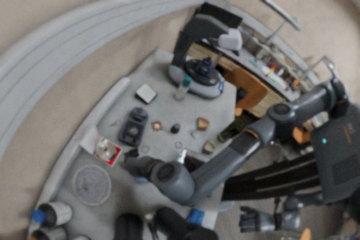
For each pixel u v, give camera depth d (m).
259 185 0.721
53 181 0.305
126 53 0.540
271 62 1.616
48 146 0.290
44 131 0.259
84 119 0.462
